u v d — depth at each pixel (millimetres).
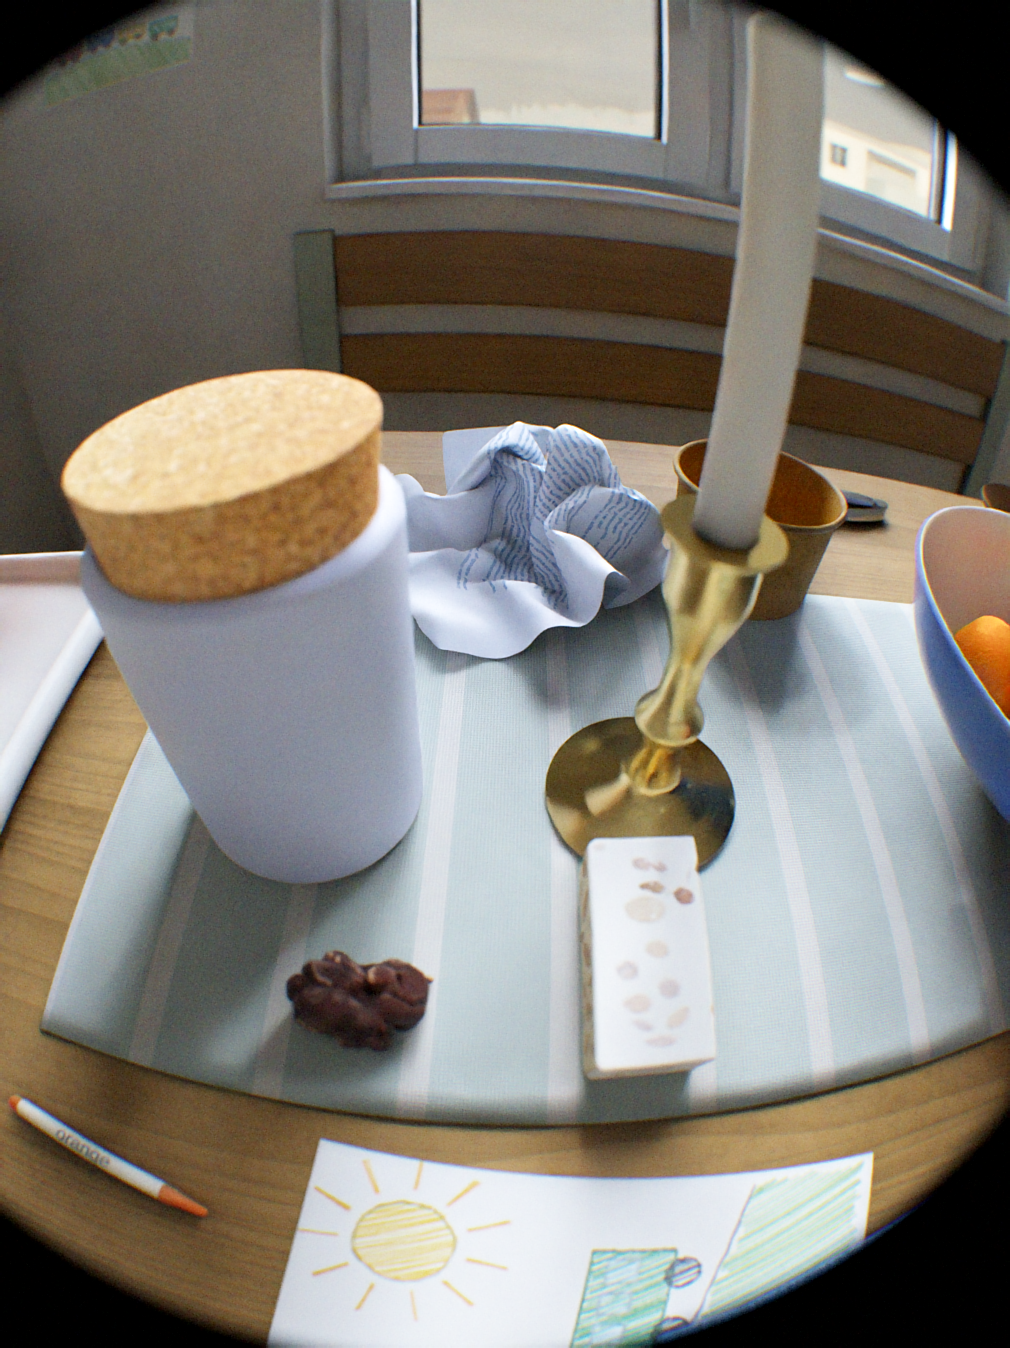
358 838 241
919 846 249
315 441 159
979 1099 148
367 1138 177
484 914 244
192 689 171
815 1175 147
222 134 687
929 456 951
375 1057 200
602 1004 191
